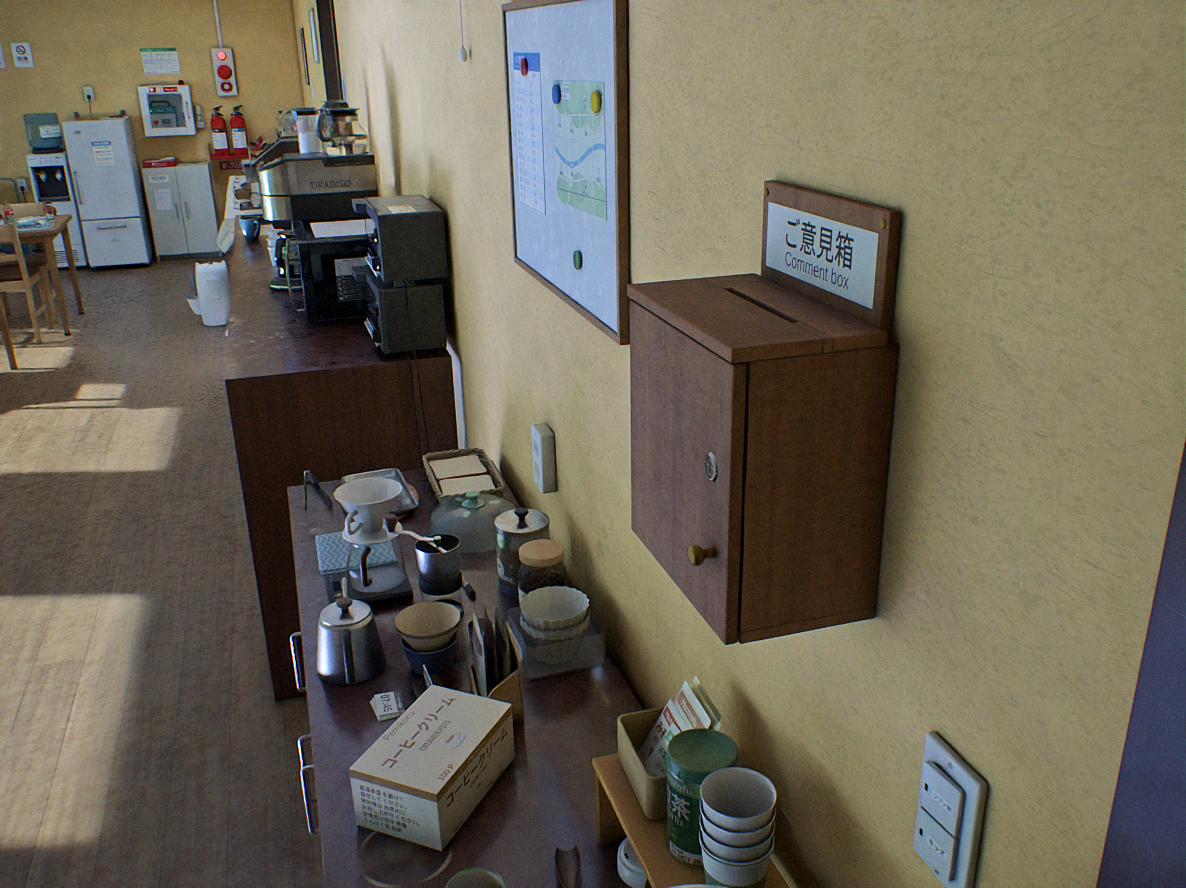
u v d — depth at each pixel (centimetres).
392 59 346.1
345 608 165.1
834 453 83.5
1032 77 64.4
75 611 359.9
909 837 90.2
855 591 89.1
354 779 132.2
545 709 157.9
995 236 69.6
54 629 348.9
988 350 71.8
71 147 875.9
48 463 490.4
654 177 128.7
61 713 304.4
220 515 431.8
